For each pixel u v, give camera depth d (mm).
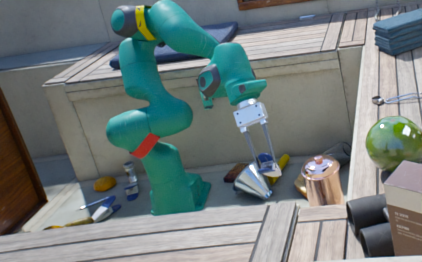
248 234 937
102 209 1853
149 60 1727
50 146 2396
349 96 1889
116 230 1027
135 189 1954
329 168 1524
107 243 995
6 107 1708
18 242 1058
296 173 1886
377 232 800
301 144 1982
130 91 1689
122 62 1716
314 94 1901
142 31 1673
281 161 1921
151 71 1714
